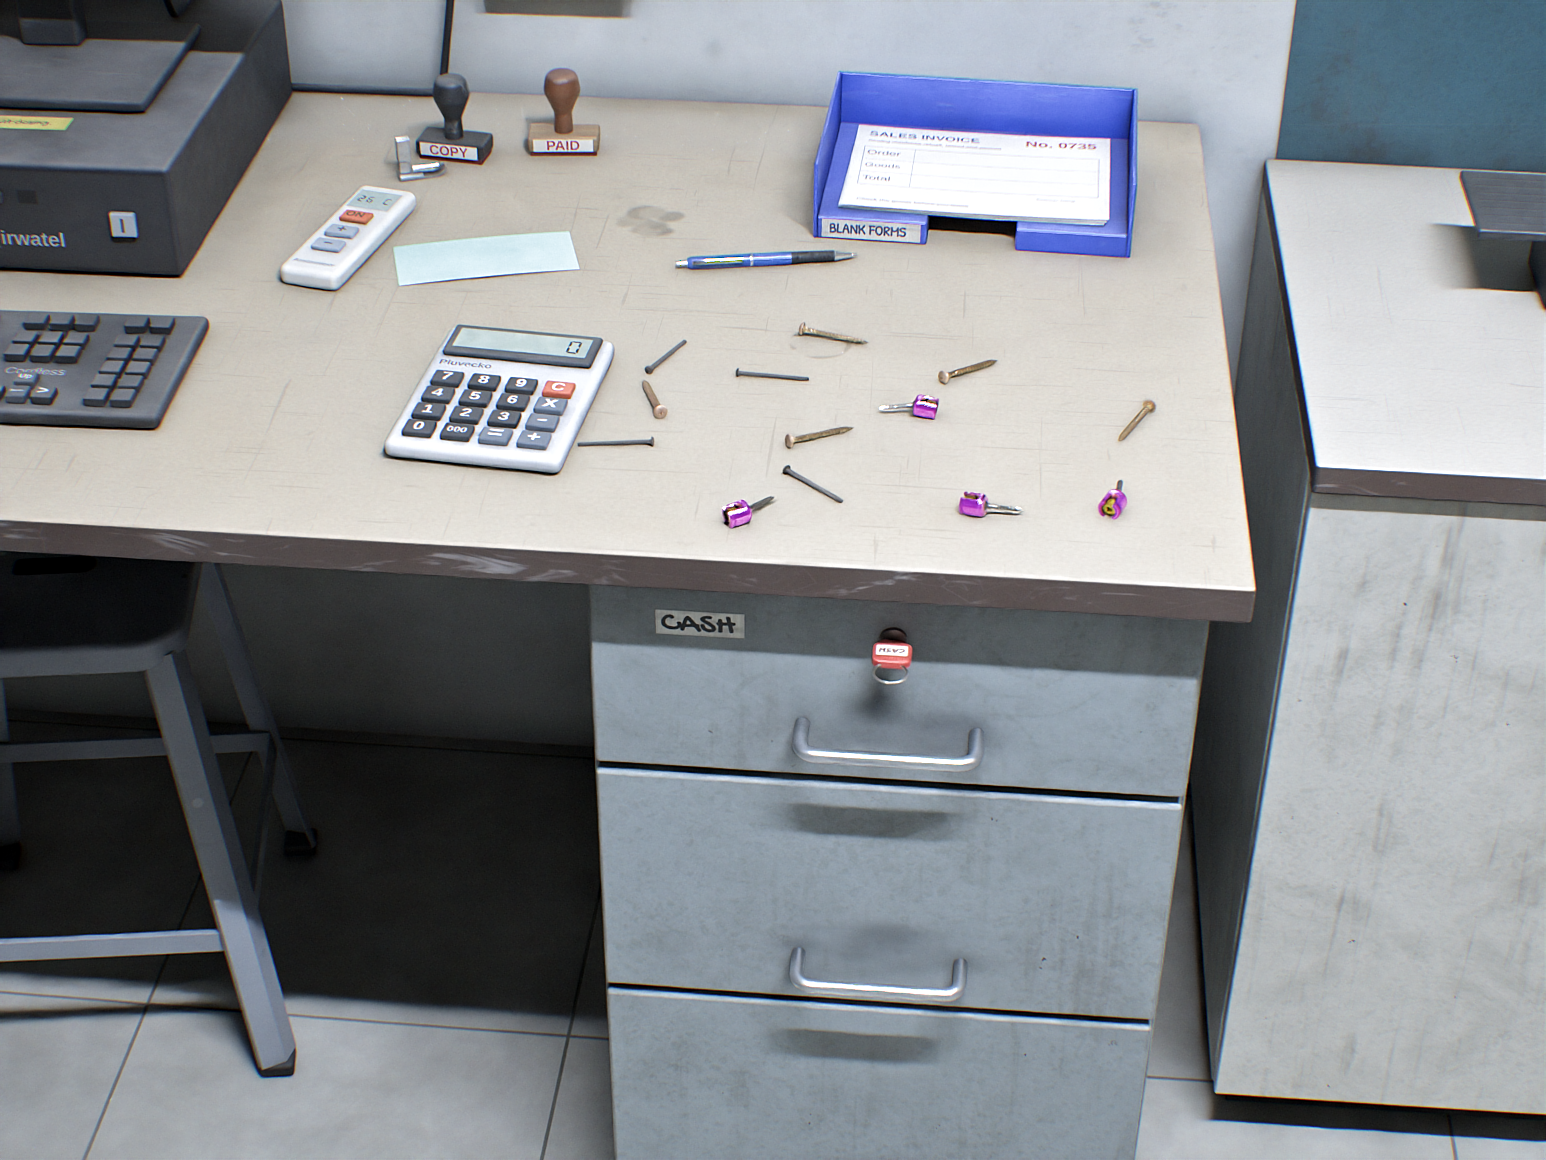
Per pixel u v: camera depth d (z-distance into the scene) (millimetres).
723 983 1837
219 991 2293
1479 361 1843
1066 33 2084
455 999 2287
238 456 1672
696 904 1792
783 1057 1877
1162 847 1719
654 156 2057
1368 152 2117
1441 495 1728
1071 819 1712
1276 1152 2136
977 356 1786
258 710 2337
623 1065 1899
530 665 2538
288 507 1621
